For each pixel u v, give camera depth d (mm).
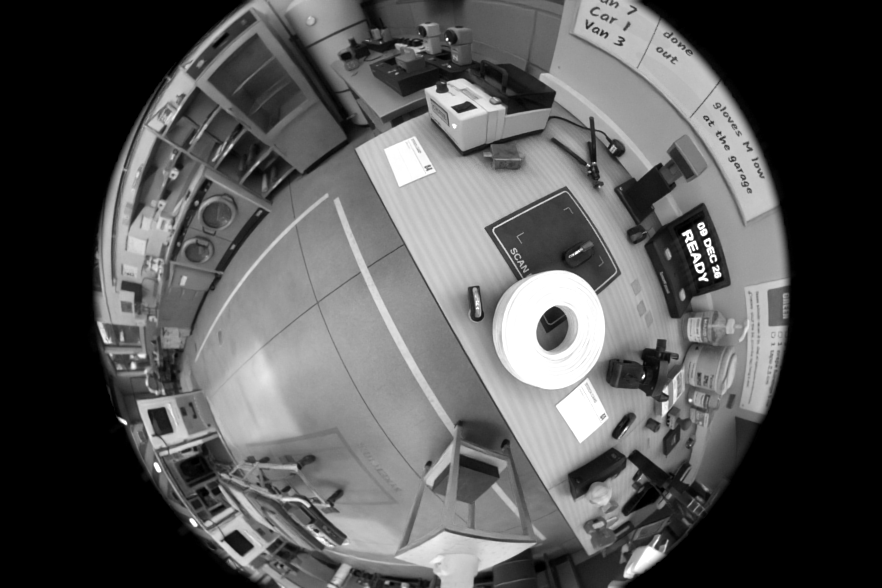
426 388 1129
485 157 335
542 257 300
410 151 354
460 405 1093
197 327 1618
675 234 220
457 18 282
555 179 314
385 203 347
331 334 1242
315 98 807
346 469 1108
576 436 252
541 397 276
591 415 254
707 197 114
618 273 278
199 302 1483
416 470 1058
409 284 1214
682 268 222
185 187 660
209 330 1523
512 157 298
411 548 287
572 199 304
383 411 1141
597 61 143
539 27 164
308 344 1259
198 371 1554
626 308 270
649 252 264
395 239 1259
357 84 441
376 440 1119
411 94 390
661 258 237
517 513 887
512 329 242
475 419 1070
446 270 319
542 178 317
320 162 1452
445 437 1074
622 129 244
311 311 1283
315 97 799
